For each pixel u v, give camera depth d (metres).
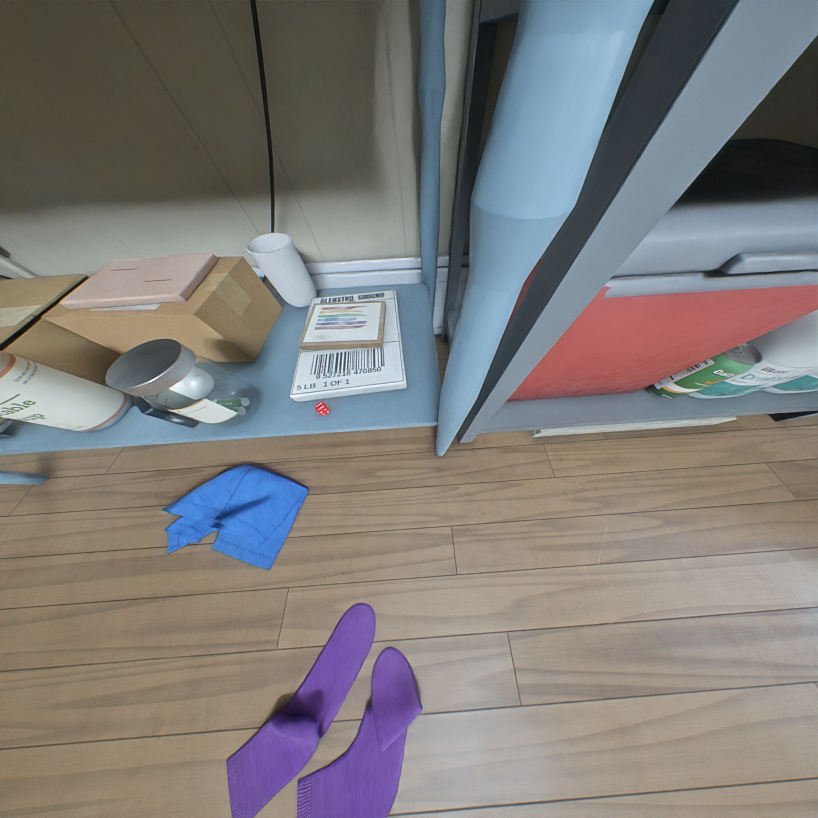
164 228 0.373
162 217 0.359
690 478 0.420
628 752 0.262
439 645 0.313
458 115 0.282
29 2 0.204
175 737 0.276
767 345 0.300
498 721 0.277
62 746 0.275
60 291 0.297
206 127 0.278
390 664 0.303
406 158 0.315
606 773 0.255
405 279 0.472
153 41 0.225
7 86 0.243
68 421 0.258
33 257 0.400
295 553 0.374
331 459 0.457
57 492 0.436
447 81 0.258
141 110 0.263
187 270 0.282
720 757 0.259
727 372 0.308
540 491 0.415
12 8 0.206
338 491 0.424
